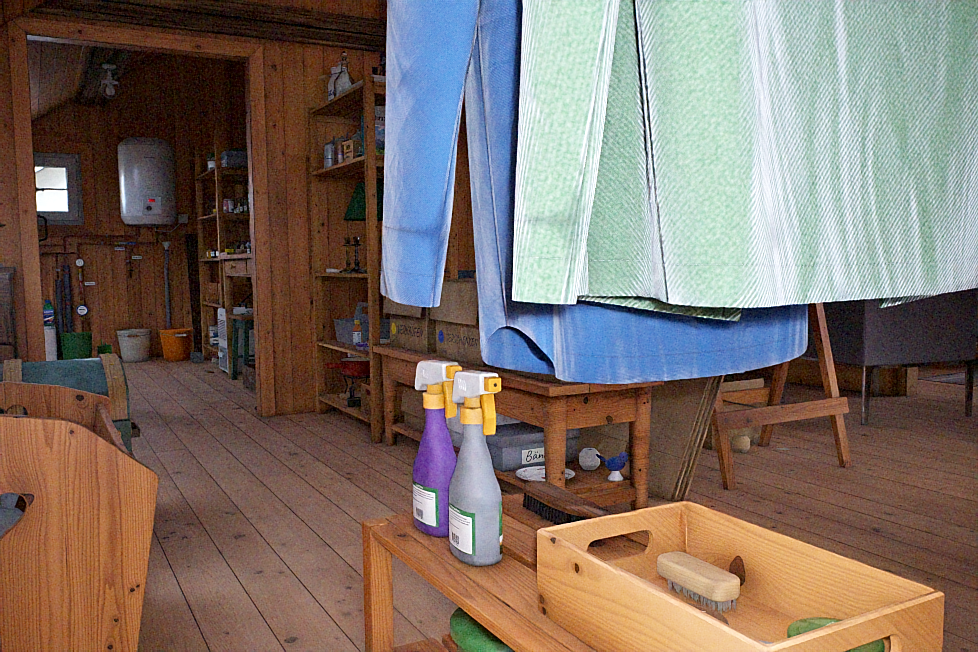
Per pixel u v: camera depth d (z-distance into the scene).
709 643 0.619
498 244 0.681
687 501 0.918
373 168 3.699
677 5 0.459
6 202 3.830
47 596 1.242
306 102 4.463
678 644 0.650
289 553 2.382
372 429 3.811
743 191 0.463
